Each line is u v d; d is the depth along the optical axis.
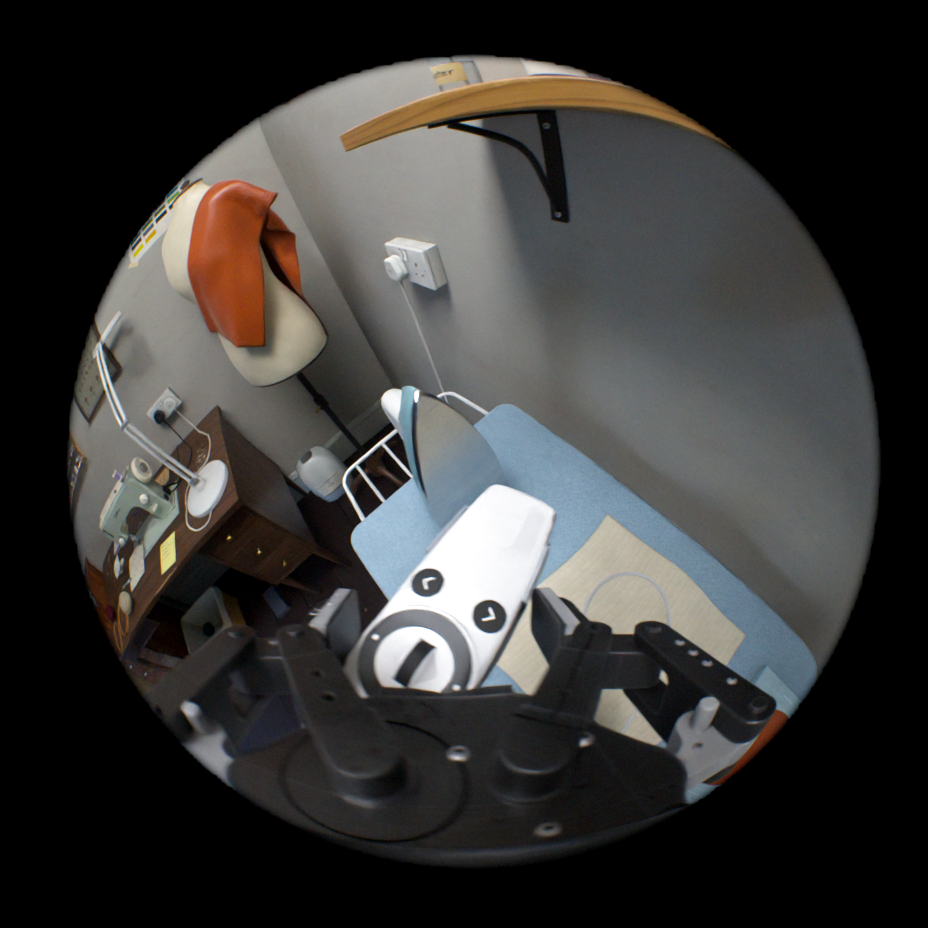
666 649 0.071
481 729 0.051
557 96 0.073
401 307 0.846
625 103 0.057
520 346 0.557
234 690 0.067
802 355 0.181
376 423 1.784
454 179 0.354
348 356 1.439
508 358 0.618
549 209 0.298
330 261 1.030
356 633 0.119
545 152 0.233
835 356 0.144
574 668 0.063
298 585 1.232
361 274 0.893
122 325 0.609
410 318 0.855
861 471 0.155
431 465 0.330
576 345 0.442
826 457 0.204
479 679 0.102
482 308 0.559
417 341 0.943
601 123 0.167
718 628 0.329
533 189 0.289
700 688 0.052
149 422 0.899
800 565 0.298
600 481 0.480
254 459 1.187
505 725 0.052
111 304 0.499
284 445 1.467
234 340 0.670
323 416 1.538
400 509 0.527
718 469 0.364
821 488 0.224
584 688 0.055
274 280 0.700
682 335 0.290
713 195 0.155
